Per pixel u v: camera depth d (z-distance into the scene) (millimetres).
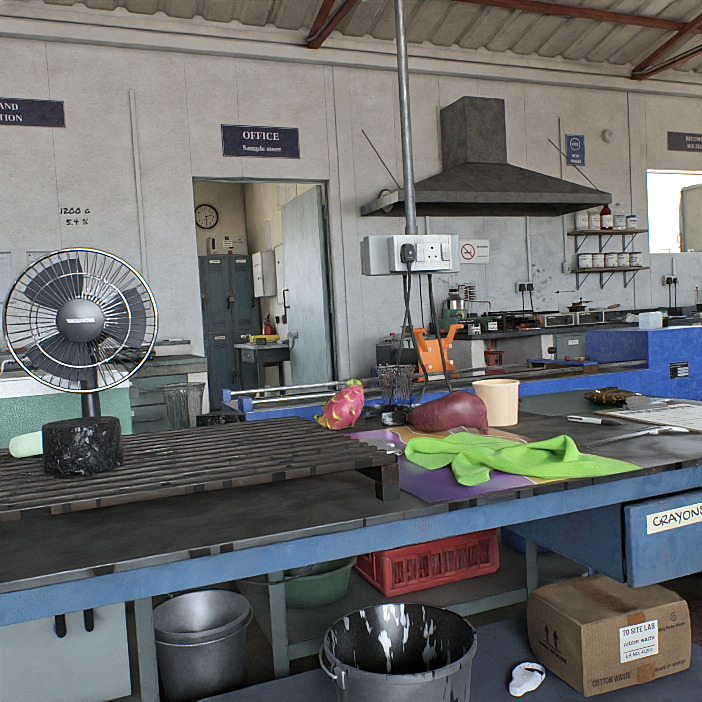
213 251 7551
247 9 4512
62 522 870
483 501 877
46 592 704
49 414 1589
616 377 2149
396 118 5106
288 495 938
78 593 716
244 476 810
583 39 5427
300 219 5449
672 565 1008
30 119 4180
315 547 814
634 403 1492
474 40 5223
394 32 4982
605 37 5491
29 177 4193
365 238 1703
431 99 5211
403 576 1972
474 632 1214
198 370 3925
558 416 1464
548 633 1514
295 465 867
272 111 4750
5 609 690
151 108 4448
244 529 797
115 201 4383
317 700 1464
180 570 755
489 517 904
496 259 5473
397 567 2149
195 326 4597
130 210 4419
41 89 4203
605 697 1414
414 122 5163
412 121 5157
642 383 2190
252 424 1215
